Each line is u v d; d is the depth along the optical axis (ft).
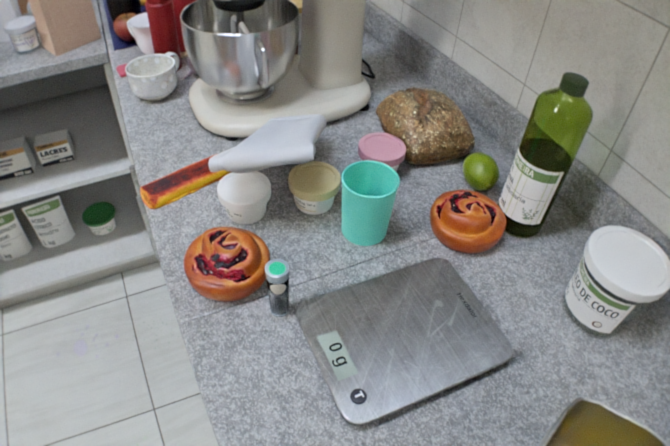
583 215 2.413
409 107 2.603
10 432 4.056
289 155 1.908
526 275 2.136
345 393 1.636
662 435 1.597
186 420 4.352
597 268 1.716
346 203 2.073
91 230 5.359
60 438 4.086
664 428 1.617
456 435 1.600
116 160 4.580
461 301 1.945
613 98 2.116
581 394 1.722
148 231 2.897
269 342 1.828
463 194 2.297
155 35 3.042
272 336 1.848
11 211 4.792
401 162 2.667
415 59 3.404
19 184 4.261
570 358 1.835
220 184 2.212
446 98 2.688
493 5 2.636
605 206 2.264
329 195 2.235
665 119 1.901
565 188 2.479
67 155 4.489
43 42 3.491
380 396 1.635
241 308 1.930
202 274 1.887
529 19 2.431
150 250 5.319
